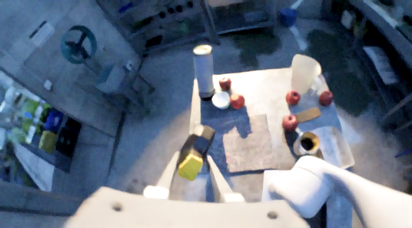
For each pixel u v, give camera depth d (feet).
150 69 7.985
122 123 6.697
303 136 1.479
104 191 0.215
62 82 3.915
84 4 4.304
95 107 5.455
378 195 0.296
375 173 2.653
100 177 5.632
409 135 2.367
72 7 3.750
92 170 5.965
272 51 6.062
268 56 5.990
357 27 3.776
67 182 6.172
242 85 2.371
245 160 1.817
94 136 6.998
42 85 3.100
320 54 5.260
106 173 5.644
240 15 7.025
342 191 0.522
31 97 9.265
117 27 6.323
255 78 2.361
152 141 5.694
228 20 7.053
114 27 6.395
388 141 2.797
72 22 3.959
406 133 2.466
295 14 6.080
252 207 0.243
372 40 3.845
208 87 2.187
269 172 1.641
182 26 7.070
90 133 7.242
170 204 0.229
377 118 3.307
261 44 6.446
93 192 5.359
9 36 1.628
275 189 0.855
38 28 2.558
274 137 1.851
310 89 1.980
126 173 5.352
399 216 0.171
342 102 4.111
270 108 2.051
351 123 3.697
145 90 7.249
